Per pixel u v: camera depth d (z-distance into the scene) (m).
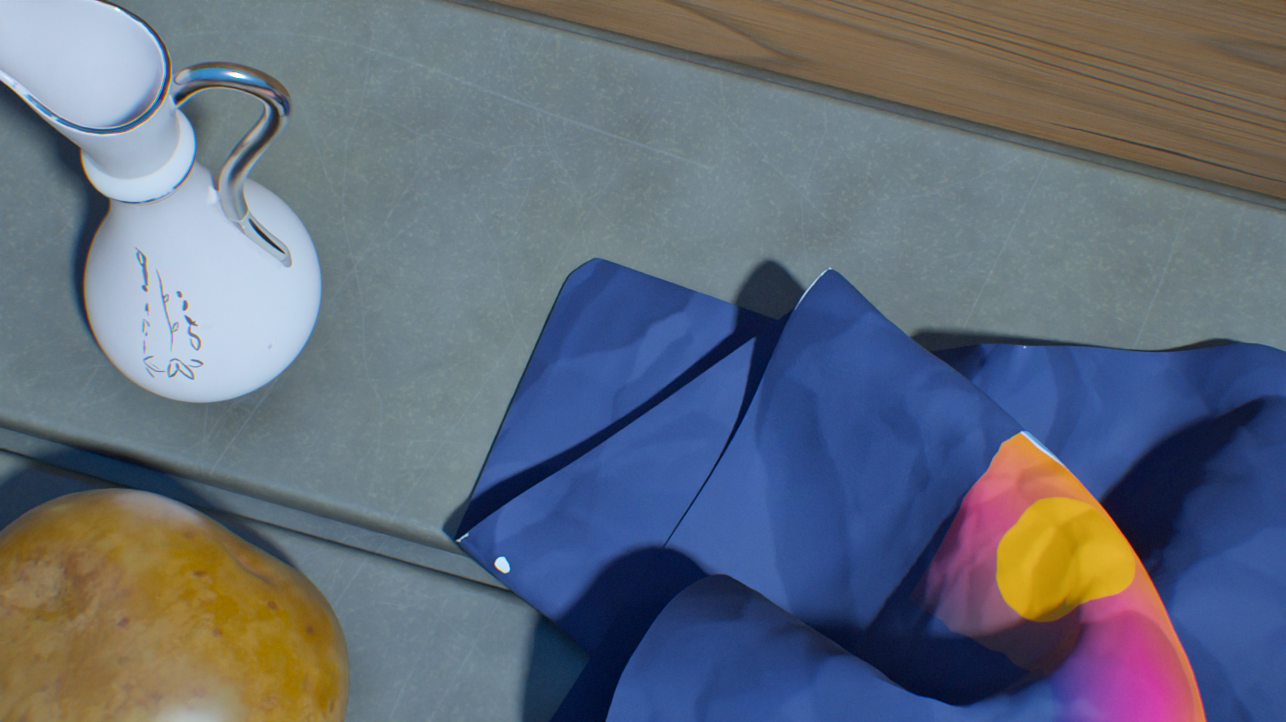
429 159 0.564
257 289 0.498
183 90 0.430
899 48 0.715
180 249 0.478
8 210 0.558
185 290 0.487
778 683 0.440
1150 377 0.535
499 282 0.551
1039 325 0.546
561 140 0.566
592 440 0.529
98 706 0.438
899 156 0.564
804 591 0.504
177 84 0.430
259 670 0.447
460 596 0.520
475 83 0.572
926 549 0.483
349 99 0.570
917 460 0.494
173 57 0.575
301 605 0.466
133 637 0.442
